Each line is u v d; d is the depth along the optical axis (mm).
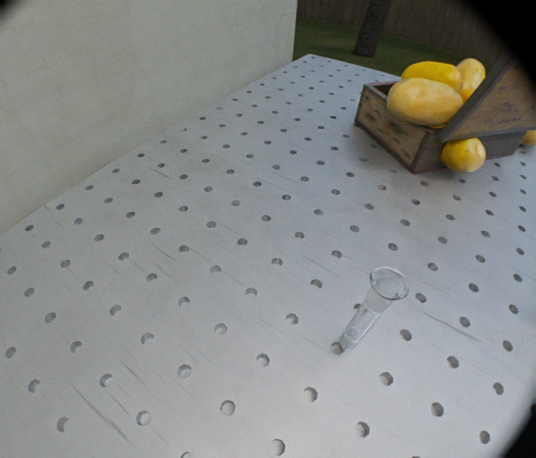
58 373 258
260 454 217
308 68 724
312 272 325
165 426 231
